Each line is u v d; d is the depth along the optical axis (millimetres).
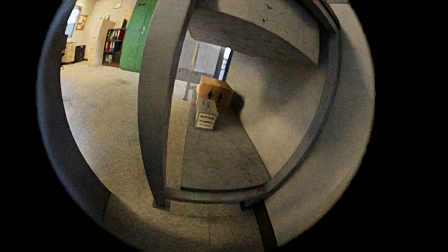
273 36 187
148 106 143
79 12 967
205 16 199
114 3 1886
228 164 419
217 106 883
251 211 307
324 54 219
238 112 938
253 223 219
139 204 250
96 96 903
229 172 376
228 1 153
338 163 76
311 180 152
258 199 302
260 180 335
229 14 162
